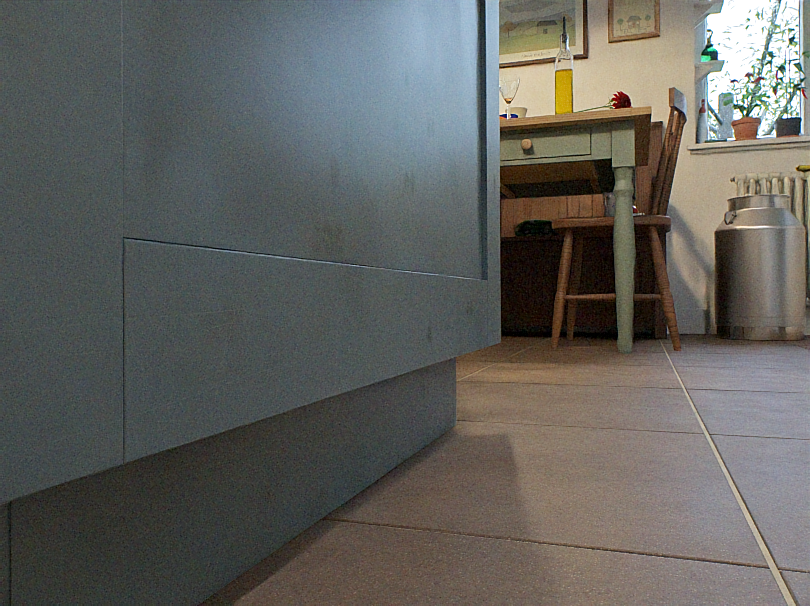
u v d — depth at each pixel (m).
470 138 0.836
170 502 0.362
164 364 0.283
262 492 0.450
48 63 0.228
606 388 1.296
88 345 0.244
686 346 2.396
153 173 0.288
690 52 3.240
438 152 0.702
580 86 3.404
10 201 0.214
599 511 0.549
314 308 0.414
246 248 0.357
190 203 0.312
